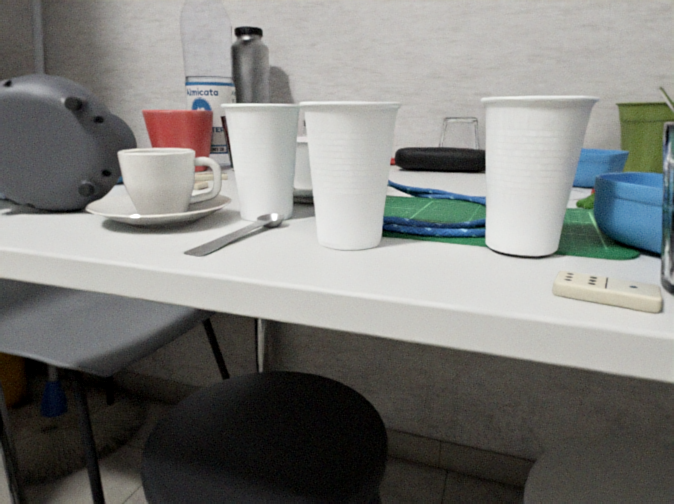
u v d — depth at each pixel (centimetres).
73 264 31.7
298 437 57.2
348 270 28.9
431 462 114.9
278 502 47.4
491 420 107.7
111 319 88.5
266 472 51.5
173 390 137.3
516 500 105.3
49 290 102.1
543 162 28.8
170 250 33.0
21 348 72.4
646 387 94.7
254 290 27.4
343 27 95.4
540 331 22.6
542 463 52.7
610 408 98.1
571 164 29.3
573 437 102.4
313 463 52.9
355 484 49.6
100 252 32.4
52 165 42.1
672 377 21.2
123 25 111.8
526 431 105.6
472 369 105.9
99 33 114.5
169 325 87.0
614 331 21.5
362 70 96.4
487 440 109.3
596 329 21.7
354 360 115.4
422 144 96.4
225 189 59.6
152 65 112.1
